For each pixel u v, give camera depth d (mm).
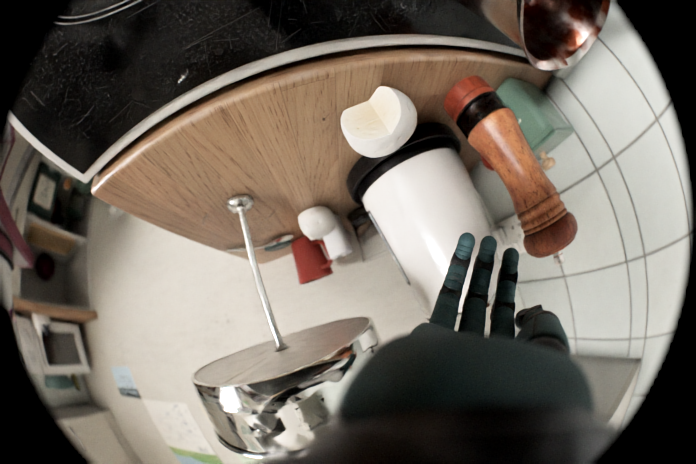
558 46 66
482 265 137
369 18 96
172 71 79
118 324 486
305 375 108
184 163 146
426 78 156
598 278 171
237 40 84
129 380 410
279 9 76
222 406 93
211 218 245
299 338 229
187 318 521
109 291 526
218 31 73
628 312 88
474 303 120
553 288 285
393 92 142
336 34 103
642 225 75
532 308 91
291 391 101
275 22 83
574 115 160
